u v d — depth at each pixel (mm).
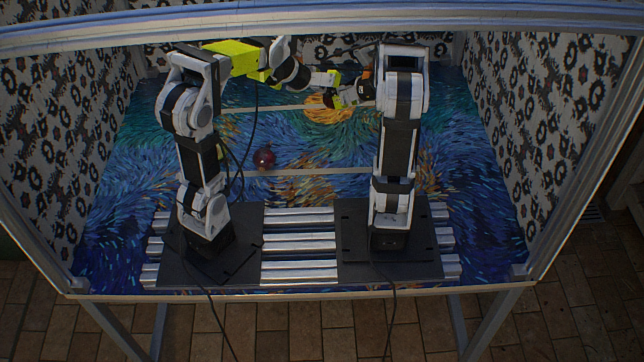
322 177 1133
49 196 906
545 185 888
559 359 1525
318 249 955
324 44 1391
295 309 1702
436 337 1609
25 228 772
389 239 900
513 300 1009
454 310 1446
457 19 501
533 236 948
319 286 935
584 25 496
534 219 942
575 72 751
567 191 747
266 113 1296
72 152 1008
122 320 1680
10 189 774
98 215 1074
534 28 500
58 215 939
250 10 488
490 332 1136
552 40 824
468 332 1616
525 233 989
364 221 975
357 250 928
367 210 923
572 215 765
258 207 1019
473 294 1714
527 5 487
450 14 489
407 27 501
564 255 1806
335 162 1165
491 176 1119
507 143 1077
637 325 1581
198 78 726
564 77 791
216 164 817
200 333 1647
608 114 619
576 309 1646
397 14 489
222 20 490
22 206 810
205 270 907
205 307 1715
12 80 782
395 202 836
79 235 1026
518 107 1003
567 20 498
